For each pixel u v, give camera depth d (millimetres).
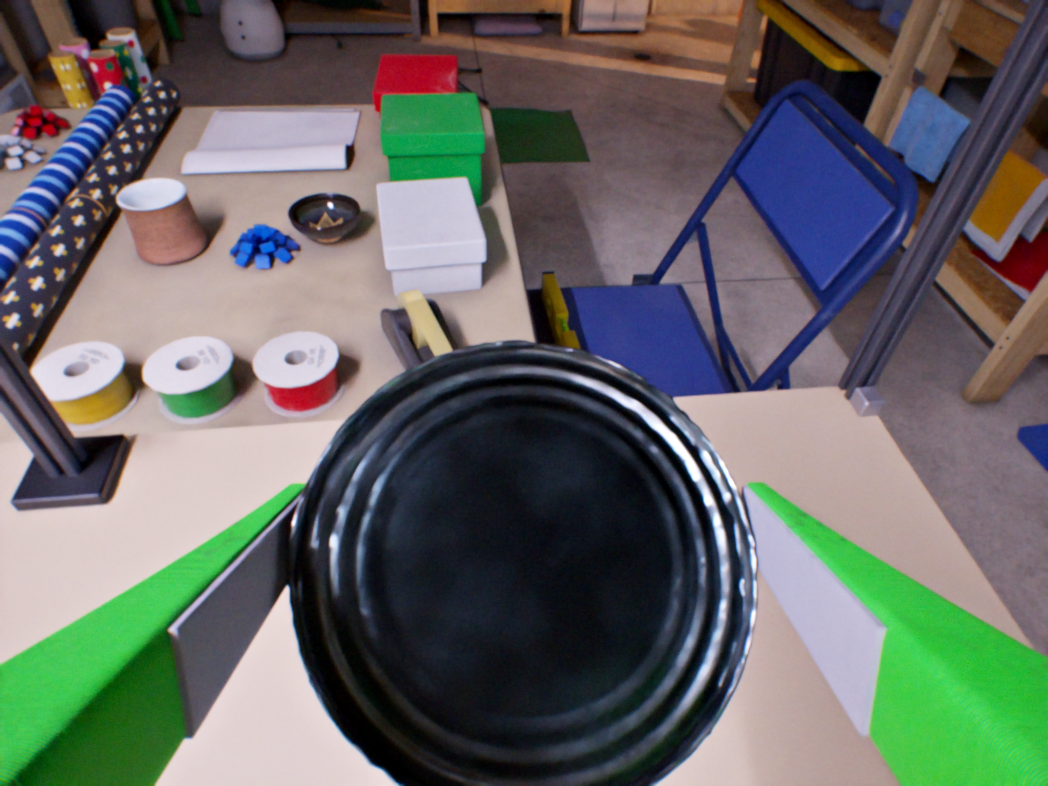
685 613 123
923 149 1786
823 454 534
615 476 131
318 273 858
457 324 796
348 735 106
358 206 901
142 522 466
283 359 676
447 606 118
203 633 89
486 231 943
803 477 516
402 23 3511
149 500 479
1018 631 433
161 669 81
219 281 838
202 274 847
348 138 1130
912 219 811
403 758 108
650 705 116
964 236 1897
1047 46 379
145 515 470
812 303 2050
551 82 3237
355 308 810
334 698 110
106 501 475
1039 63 386
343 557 118
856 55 2081
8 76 2308
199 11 3712
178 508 475
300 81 3131
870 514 494
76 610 419
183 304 803
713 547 128
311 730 375
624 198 2464
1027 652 76
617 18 3680
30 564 440
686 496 131
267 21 3188
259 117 1175
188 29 3578
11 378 411
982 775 65
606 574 124
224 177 1024
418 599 118
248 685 391
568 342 1085
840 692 93
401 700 111
